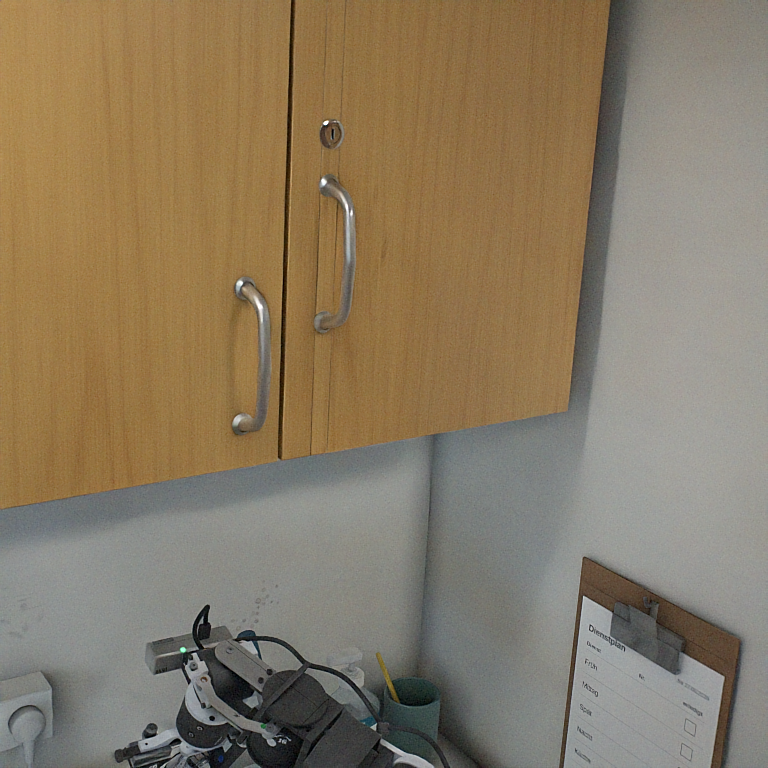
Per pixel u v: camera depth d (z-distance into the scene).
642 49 1.166
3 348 0.870
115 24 0.855
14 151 0.836
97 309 0.906
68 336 0.898
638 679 1.260
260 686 1.042
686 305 1.156
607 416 1.269
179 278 0.941
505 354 1.181
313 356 1.041
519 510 1.418
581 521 1.325
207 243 0.948
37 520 1.246
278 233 0.985
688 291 1.151
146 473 0.971
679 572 1.205
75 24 0.838
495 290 1.149
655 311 1.192
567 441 1.329
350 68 0.983
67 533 1.271
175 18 0.881
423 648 1.638
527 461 1.395
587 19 1.126
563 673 1.383
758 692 1.134
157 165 0.904
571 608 1.357
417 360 1.114
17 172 0.842
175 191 0.919
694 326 1.150
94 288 0.900
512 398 1.204
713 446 1.147
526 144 1.122
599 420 1.281
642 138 1.180
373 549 1.544
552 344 1.217
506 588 1.459
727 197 1.098
